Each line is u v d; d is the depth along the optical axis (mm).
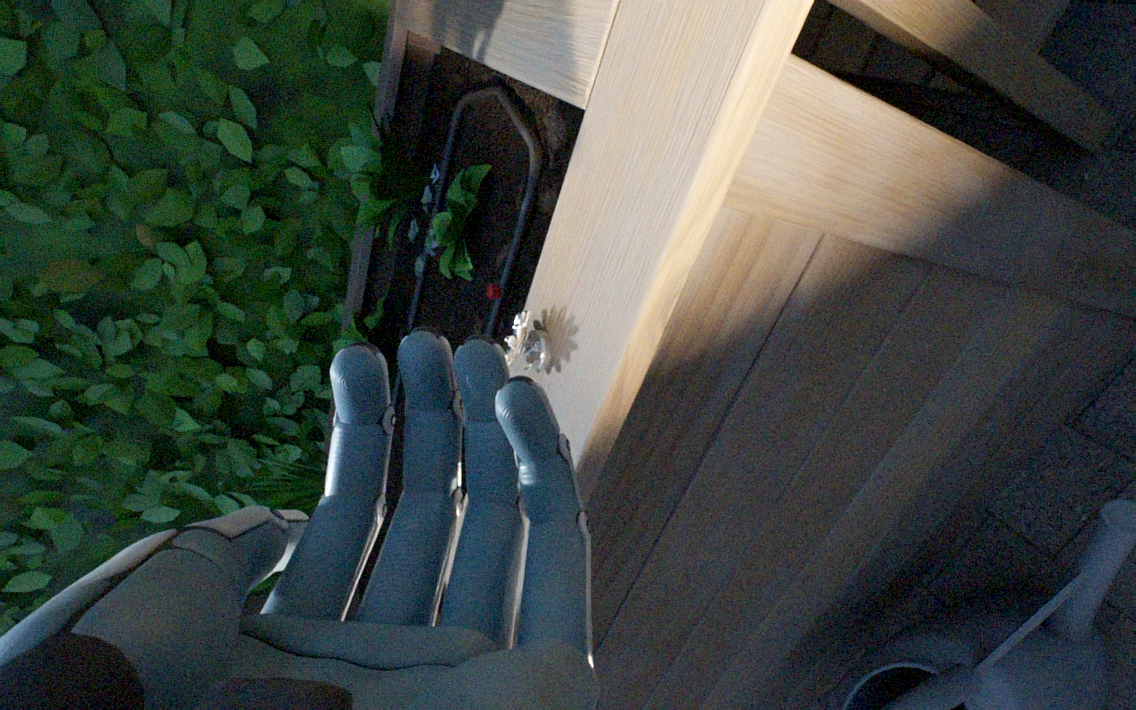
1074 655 633
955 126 863
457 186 593
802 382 403
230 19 811
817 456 477
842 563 654
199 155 869
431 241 548
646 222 244
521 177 517
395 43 746
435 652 96
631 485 383
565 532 126
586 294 284
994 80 562
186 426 1043
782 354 374
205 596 82
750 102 208
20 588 1101
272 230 977
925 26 488
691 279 300
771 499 485
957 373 504
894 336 422
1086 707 631
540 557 122
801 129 261
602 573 432
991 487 738
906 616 888
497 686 68
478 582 123
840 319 380
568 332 298
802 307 355
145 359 999
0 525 1071
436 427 150
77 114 779
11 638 63
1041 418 670
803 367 393
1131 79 692
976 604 706
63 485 1080
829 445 475
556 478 130
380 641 99
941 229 352
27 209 806
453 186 598
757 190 270
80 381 945
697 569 499
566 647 99
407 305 854
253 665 92
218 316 1026
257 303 1046
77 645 62
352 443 146
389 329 967
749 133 216
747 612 611
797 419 429
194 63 820
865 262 357
